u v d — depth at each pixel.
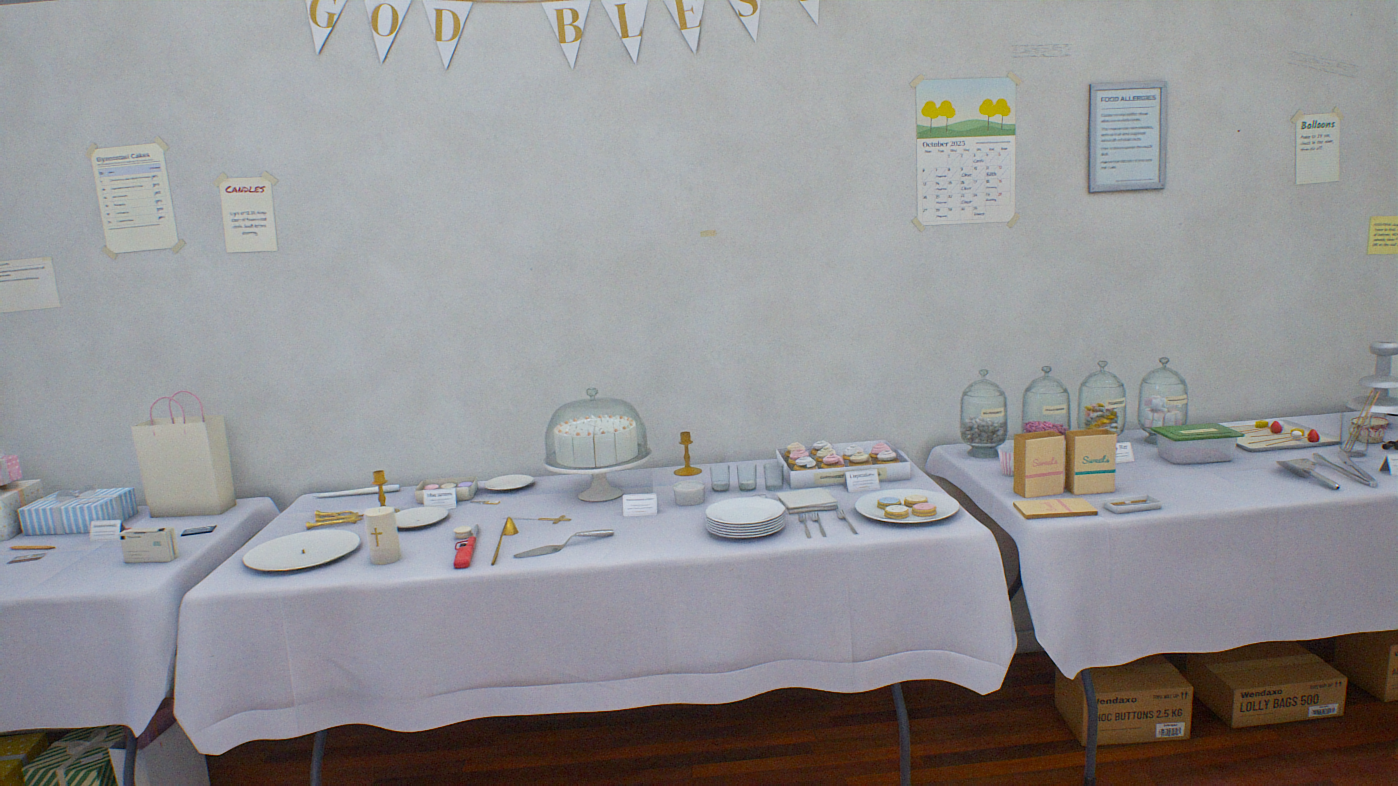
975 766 2.435
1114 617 2.115
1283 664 2.592
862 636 2.085
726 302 2.757
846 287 2.771
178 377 2.695
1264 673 2.554
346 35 2.549
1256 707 2.498
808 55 2.639
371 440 2.766
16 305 2.624
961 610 2.081
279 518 2.514
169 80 2.540
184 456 2.543
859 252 2.754
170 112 2.556
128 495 2.599
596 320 2.742
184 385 2.700
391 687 2.036
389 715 2.047
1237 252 2.828
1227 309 2.860
